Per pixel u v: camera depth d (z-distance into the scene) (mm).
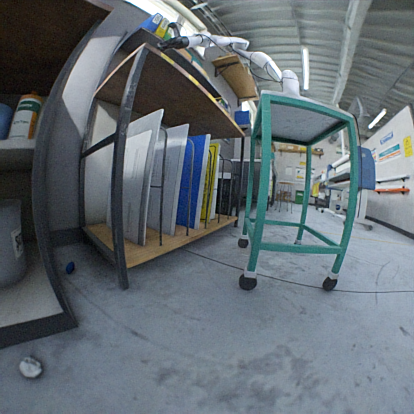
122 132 361
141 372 158
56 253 515
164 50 412
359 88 1445
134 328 283
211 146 1050
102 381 94
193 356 226
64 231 615
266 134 412
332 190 2926
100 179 763
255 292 476
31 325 92
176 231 818
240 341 270
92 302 327
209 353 237
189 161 921
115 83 506
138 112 874
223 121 1002
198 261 709
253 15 954
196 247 880
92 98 579
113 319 293
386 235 973
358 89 1494
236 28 1447
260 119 553
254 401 86
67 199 625
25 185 377
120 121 349
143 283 488
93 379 87
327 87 2290
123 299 383
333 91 2278
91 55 436
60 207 591
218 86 1809
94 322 257
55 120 457
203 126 1137
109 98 635
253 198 3321
